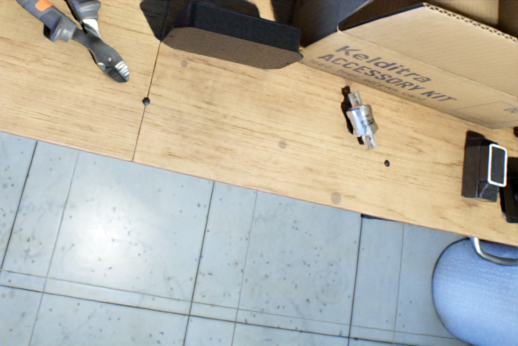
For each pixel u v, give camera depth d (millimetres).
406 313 1478
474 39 389
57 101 475
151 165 490
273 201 1428
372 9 613
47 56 481
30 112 465
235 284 1339
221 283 1328
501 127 616
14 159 1237
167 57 520
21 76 470
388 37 437
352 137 568
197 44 498
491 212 606
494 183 565
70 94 480
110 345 1207
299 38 484
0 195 1208
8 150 1238
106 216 1275
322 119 561
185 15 466
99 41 489
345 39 471
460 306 1400
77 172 1278
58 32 468
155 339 1243
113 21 510
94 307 1216
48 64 480
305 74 567
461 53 427
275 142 536
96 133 480
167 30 527
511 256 1344
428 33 402
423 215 574
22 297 1172
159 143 497
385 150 578
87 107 482
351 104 562
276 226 1413
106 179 1297
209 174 505
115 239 1269
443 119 615
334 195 544
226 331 1302
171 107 509
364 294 1450
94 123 481
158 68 514
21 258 1191
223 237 1358
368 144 553
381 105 590
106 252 1255
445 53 438
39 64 477
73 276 1218
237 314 1323
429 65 486
